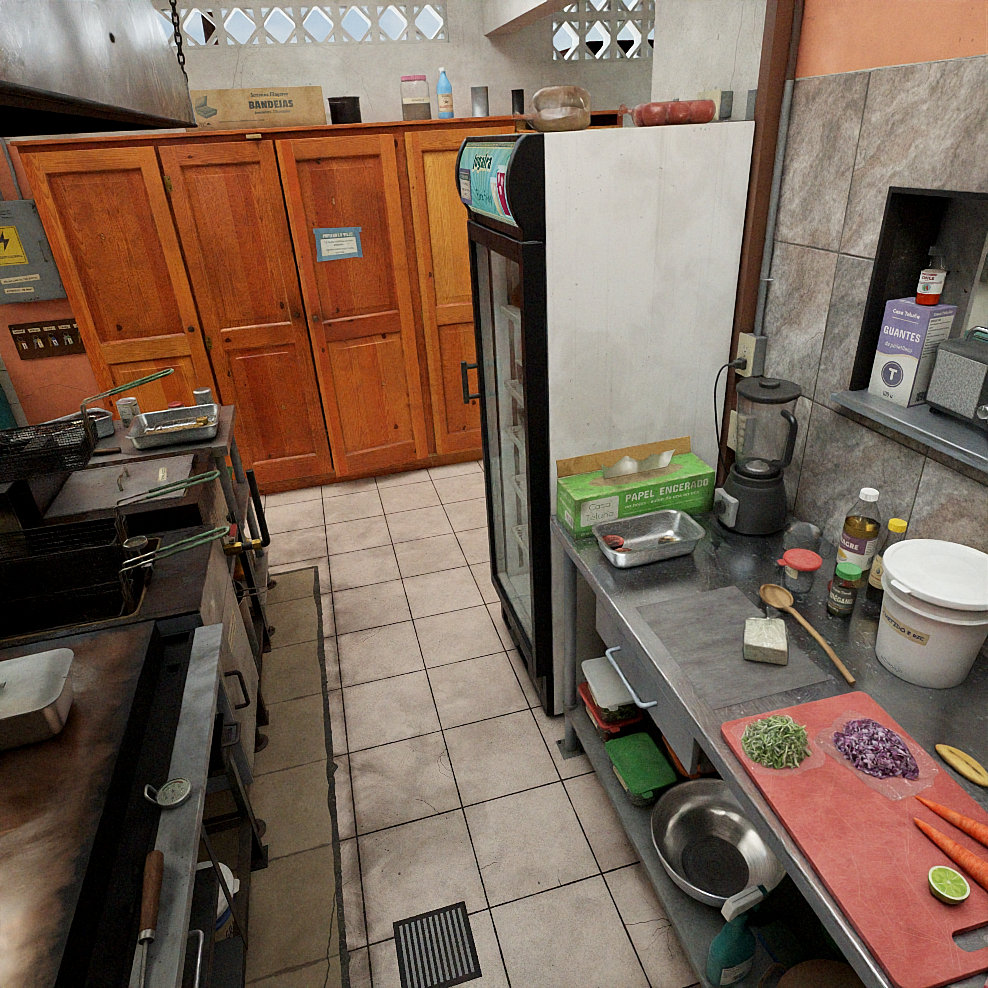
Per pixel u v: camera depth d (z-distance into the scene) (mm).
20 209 3530
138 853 1160
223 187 3329
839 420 1647
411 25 3747
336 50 3685
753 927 1594
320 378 3777
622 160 1639
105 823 1144
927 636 1236
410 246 3703
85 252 3294
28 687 1259
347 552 3511
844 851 1000
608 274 1755
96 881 1075
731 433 2026
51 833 1109
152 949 1002
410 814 2135
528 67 3968
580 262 1721
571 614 2042
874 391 1553
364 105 3832
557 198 1637
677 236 1760
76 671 1454
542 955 1751
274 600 3174
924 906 925
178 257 3406
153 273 3411
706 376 1970
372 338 3815
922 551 1309
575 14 3936
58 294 3742
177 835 1167
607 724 2043
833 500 1715
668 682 1339
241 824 1945
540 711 2485
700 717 1255
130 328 3492
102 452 2487
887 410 1477
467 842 2041
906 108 1328
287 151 3263
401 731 2435
